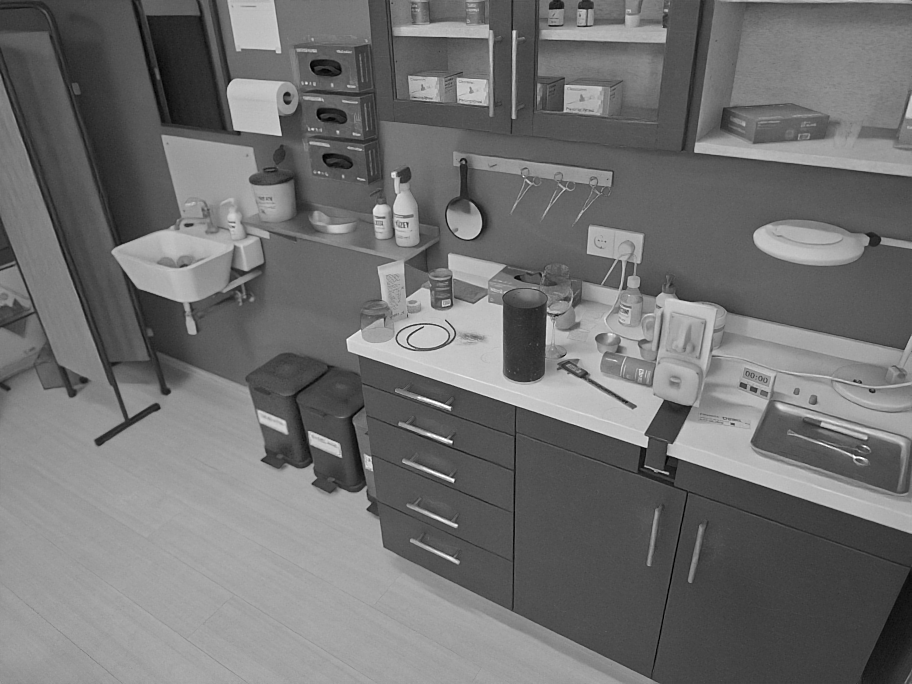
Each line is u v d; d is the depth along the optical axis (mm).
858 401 1394
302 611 2058
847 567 1258
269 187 2169
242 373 3071
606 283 1833
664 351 1349
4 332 3324
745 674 1526
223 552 2278
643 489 1444
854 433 1301
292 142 2239
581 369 1539
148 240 2600
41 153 2554
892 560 1201
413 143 1972
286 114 2105
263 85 2054
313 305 2567
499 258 1991
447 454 1751
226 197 2560
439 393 1661
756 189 1513
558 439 1514
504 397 1517
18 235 2655
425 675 1858
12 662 1933
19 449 2815
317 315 2581
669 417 1381
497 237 1961
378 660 1903
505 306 1447
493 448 1644
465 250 2047
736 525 1354
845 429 1312
